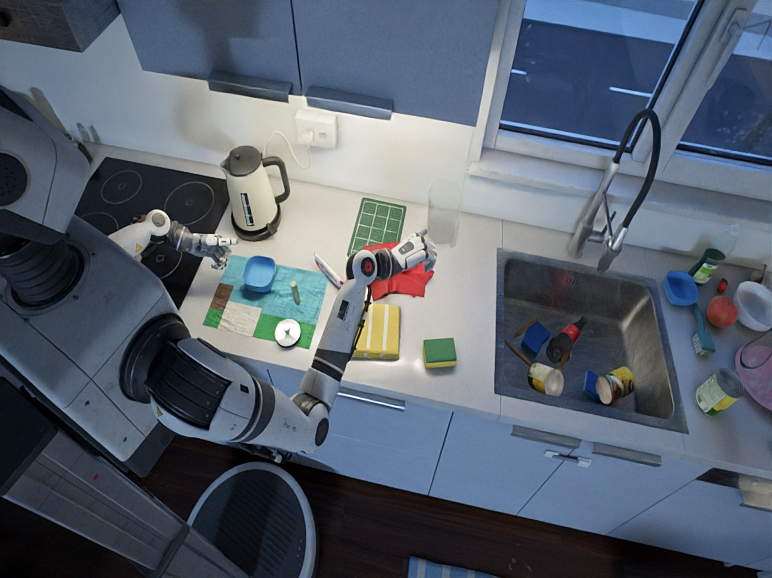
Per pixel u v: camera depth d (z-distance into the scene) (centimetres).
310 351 126.0
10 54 147.6
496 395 121.5
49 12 78.5
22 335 53.7
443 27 81.3
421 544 183.9
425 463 158.4
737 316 131.5
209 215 150.7
